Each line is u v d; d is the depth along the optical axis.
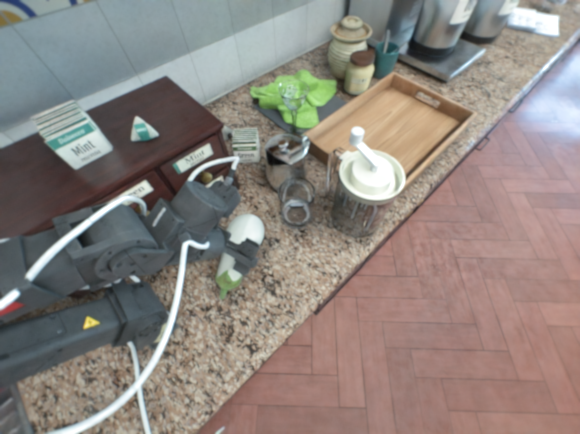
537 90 2.358
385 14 0.862
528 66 0.920
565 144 2.004
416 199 0.631
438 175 0.667
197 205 0.302
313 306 0.503
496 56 0.953
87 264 0.243
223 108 0.797
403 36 0.960
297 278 0.523
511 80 0.876
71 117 0.382
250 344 0.461
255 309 0.492
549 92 2.343
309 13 0.868
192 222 0.307
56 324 0.300
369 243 0.565
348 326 1.327
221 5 0.662
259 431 1.111
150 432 0.398
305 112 0.777
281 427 1.118
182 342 0.463
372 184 0.440
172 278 0.522
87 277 0.253
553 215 1.672
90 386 0.428
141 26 0.574
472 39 0.989
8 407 0.433
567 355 1.262
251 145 0.638
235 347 0.459
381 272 1.474
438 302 1.389
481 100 0.820
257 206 0.612
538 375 1.219
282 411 1.146
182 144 0.433
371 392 1.183
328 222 0.590
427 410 1.149
